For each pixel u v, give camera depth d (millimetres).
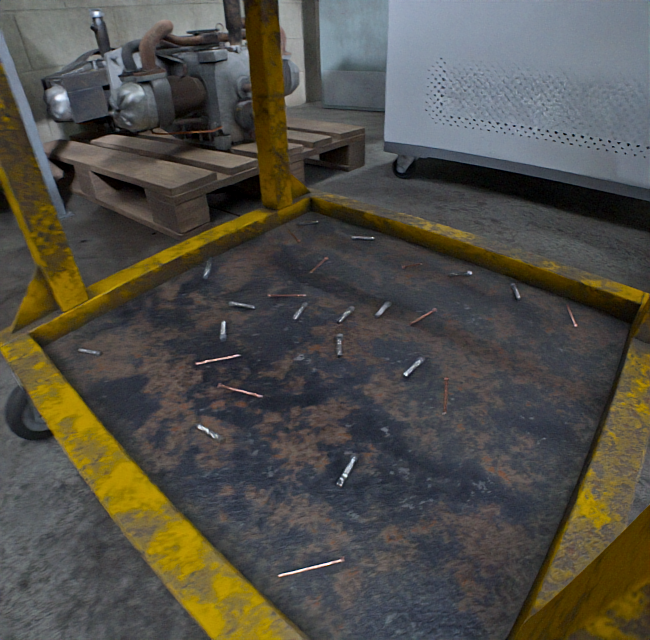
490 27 942
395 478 349
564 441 366
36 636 361
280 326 524
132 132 1581
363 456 369
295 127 1448
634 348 418
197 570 263
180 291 599
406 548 300
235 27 1112
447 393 423
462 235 643
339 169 1470
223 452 377
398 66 1126
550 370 441
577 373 435
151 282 605
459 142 1156
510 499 325
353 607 268
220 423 405
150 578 410
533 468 346
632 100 861
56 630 366
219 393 437
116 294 567
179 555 272
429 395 423
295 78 1400
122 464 333
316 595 275
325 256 663
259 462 368
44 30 1514
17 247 1108
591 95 903
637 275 856
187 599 248
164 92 1031
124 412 418
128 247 1047
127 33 1757
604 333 487
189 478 356
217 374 460
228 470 362
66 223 1223
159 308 567
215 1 1997
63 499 485
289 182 738
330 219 778
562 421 384
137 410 420
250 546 306
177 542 279
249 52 598
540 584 245
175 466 366
